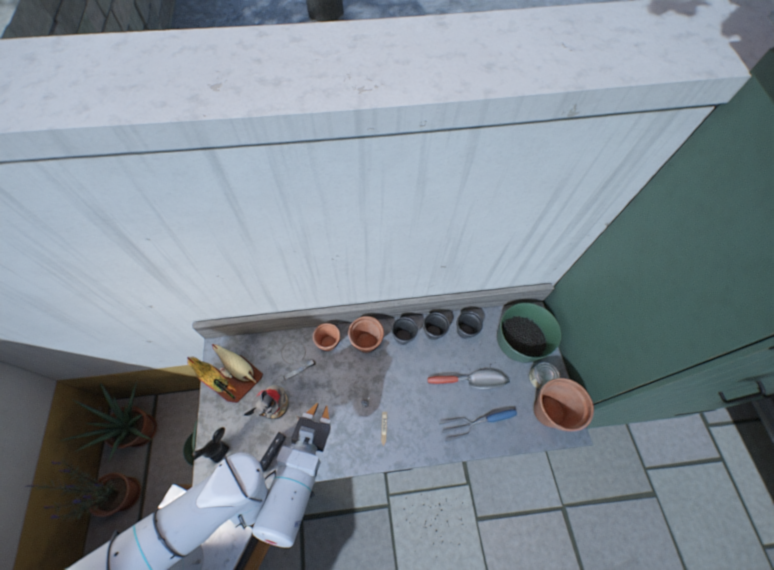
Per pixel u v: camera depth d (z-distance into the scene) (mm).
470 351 1588
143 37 826
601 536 2006
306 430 998
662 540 2002
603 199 1140
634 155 991
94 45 812
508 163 957
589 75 789
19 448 1667
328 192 968
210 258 1158
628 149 969
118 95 749
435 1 4065
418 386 1524
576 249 1386
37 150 742
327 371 1546
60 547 1824
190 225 1017
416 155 895
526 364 1568
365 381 1530
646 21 868
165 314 1439
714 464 2160
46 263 1088
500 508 2052
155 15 3473
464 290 1574
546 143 915
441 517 2032
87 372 1862
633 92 791
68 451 1929
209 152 820
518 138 890
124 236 1025
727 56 818
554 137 902
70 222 957
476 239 1245
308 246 1164
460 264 1377
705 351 960
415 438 1441
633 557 1969
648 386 1162
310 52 813
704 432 2232
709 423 2257
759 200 802
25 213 914
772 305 799
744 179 827
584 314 1428
